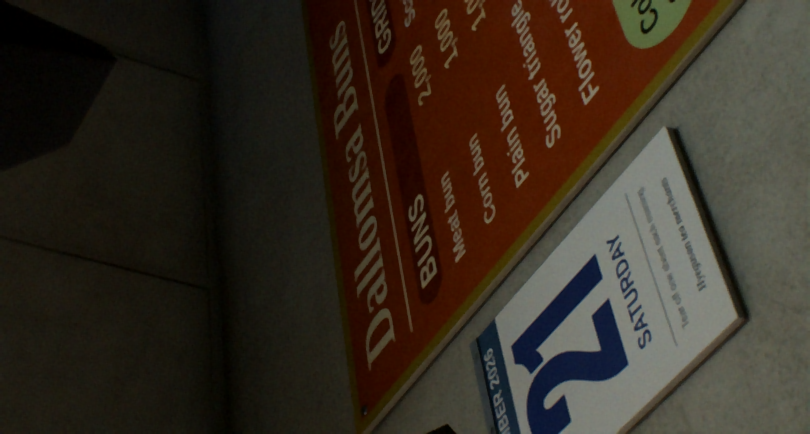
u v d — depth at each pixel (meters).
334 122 2.349
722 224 1.415
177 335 2.527
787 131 1.366
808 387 1.251
